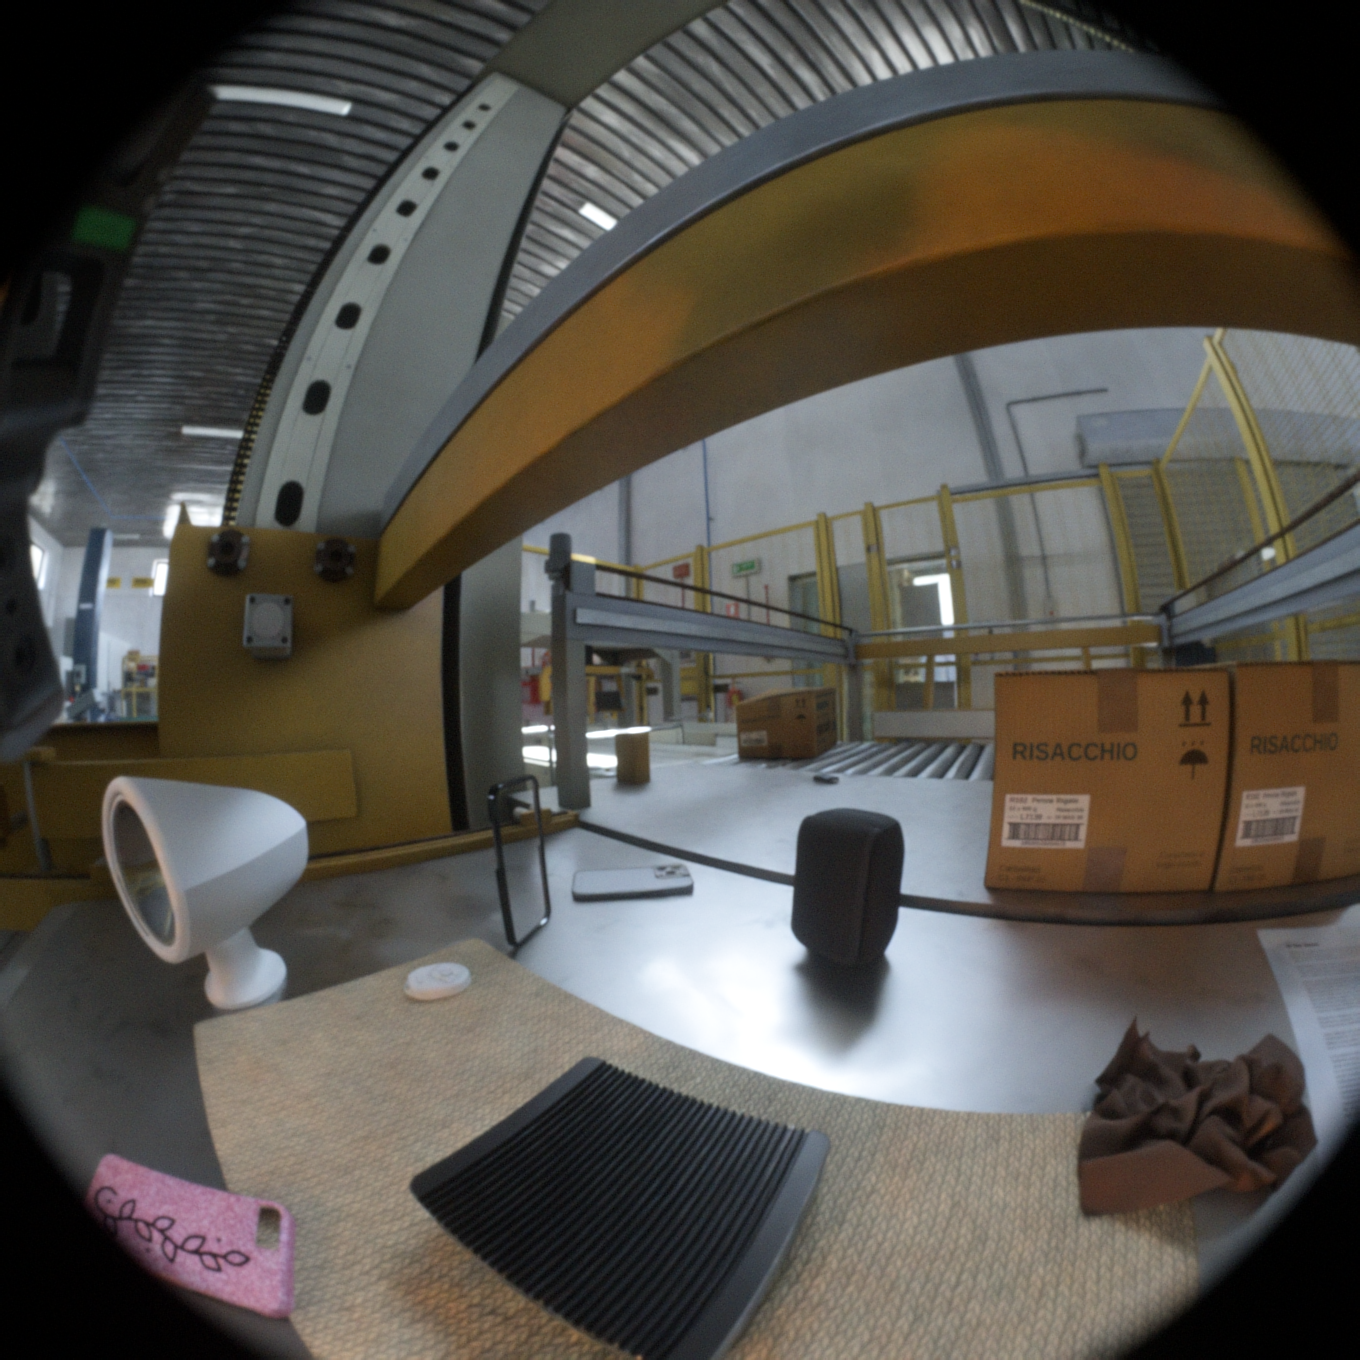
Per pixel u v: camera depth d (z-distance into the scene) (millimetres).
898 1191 106
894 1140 140
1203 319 59
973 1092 159
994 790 422
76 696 1263
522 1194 93
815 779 1151
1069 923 327
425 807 694
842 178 114
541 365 272
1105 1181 52
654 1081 209
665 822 819
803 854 360
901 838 332
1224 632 677
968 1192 91
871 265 117
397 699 667
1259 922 145
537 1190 96
